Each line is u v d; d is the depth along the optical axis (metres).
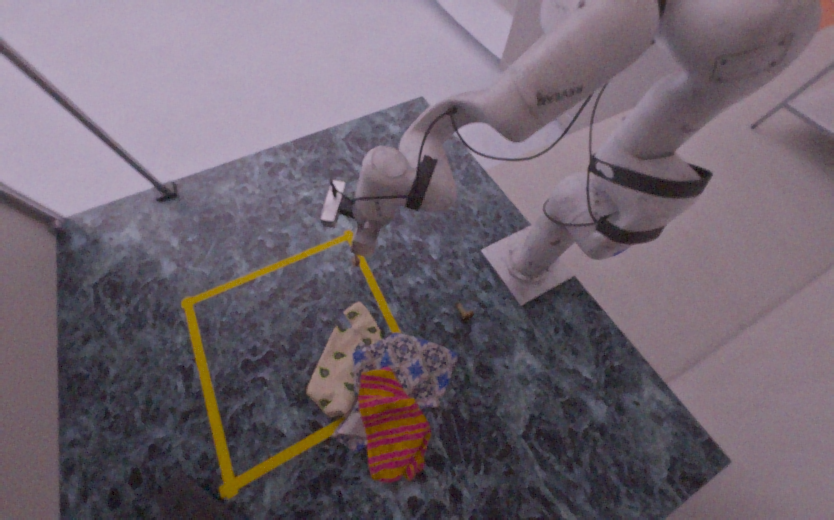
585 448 0.628
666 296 1.725
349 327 0.738
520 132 0.350
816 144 2.280
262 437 0.633
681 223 1.951
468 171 0.965
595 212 0.500
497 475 0.606
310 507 0.581
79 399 0.662
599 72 0.291
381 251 0.833
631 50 0.274
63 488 0.592
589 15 0.272
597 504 0.586
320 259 0.820
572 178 0.538
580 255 1.841
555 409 0.660
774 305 1.706
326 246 0.838
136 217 0.878
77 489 0.591
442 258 0.824
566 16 0.290
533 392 0.675
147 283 0.786
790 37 0.250
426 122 0.439
